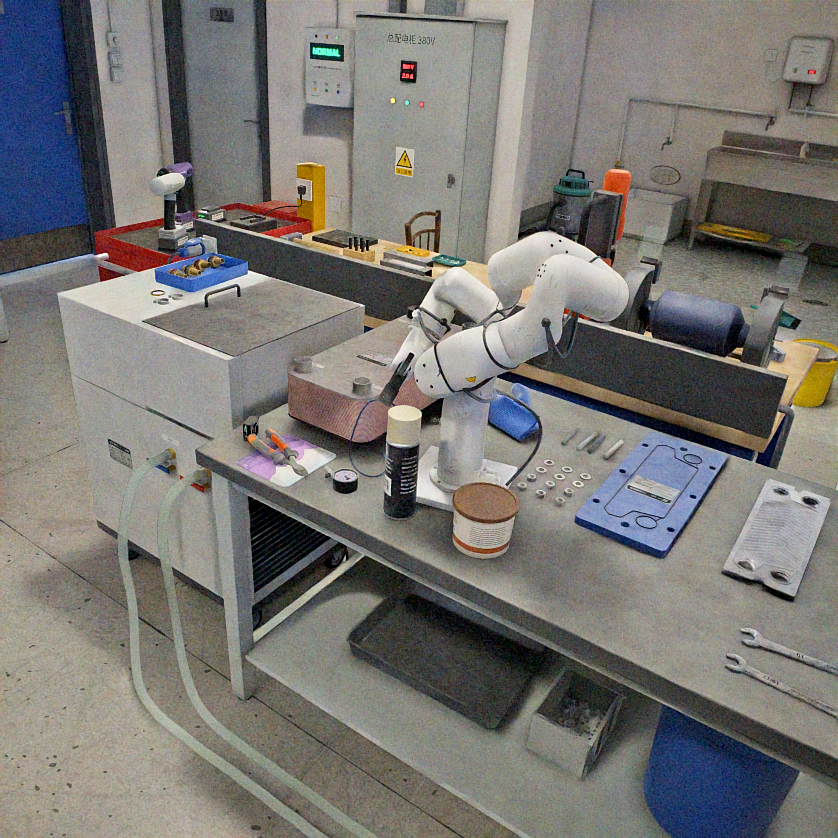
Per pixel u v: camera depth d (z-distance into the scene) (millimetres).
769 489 1652
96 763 1862
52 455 3114
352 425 1671
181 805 1777
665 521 1514
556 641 1273
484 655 2021
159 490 2166
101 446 2273
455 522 1413
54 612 2318
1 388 3618
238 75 4986
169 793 1803
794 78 5905
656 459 1732
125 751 1898
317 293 2204
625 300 1275
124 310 2017
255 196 5296
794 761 1127
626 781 1700
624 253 6428
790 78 5922
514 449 1773
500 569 1382
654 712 1880
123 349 2010
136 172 5456
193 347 1827
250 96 4992
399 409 1432
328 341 2064
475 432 1516
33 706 2001
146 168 5514
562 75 6776
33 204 5097
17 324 4334
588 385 2006
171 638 2254
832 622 1298
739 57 6306
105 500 2385
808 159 6199
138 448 2149
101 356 2088
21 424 3324
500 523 1370
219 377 1810
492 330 1347
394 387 1603
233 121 5160
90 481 2398
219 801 1793
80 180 5327
